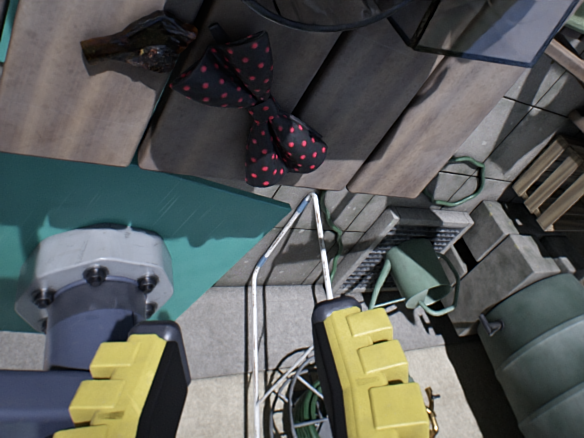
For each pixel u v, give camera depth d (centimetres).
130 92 25.9
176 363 11.5
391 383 10.7
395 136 36.2
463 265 207.1
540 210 191.6
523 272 183.4
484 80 35.6
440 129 37.6
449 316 205.5
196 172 31.5
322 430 148.1
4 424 33.7
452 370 203.9
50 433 37.1
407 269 183.2
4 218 45.4
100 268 47.5
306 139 29.9
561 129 190.8
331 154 35.0
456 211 203.1
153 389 10.4
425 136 37.5
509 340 178.3
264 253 173.8
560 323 171.7
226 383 152.4
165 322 12.0
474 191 198.3
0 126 24.4
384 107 33.7
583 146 191.5
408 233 190.4
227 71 25.8
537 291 182.7
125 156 28.6
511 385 174.1
